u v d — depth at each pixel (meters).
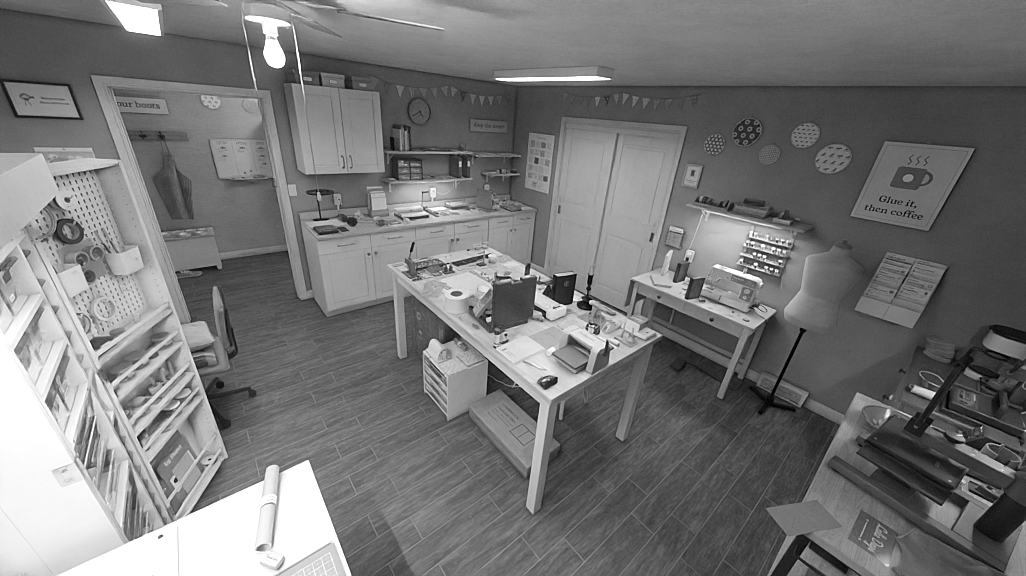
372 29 1.974
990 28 1.138
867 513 1.405
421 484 2.227
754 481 2.429
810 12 1.132
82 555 1.148
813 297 2.667
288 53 3.284
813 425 2.949
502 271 3.027
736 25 1.334
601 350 1.850
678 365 3.489
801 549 1.394
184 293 4.065
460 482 2.259
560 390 1.757
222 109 4.414
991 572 1.172
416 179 4.297
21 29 2.384
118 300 1.590
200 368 2.326
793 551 1.418
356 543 1.902
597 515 2.136
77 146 2.709
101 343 1.496
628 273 4.300
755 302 3.127
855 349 2.807
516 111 5.039
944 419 1.861
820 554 1.805
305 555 1.165
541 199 5.040
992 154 2.135
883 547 1.291
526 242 5.277
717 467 2.508
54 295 1.238
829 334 2.910
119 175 1.507
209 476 2.063
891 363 2.667
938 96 2.239
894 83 2.265
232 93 3.137
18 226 0.638
